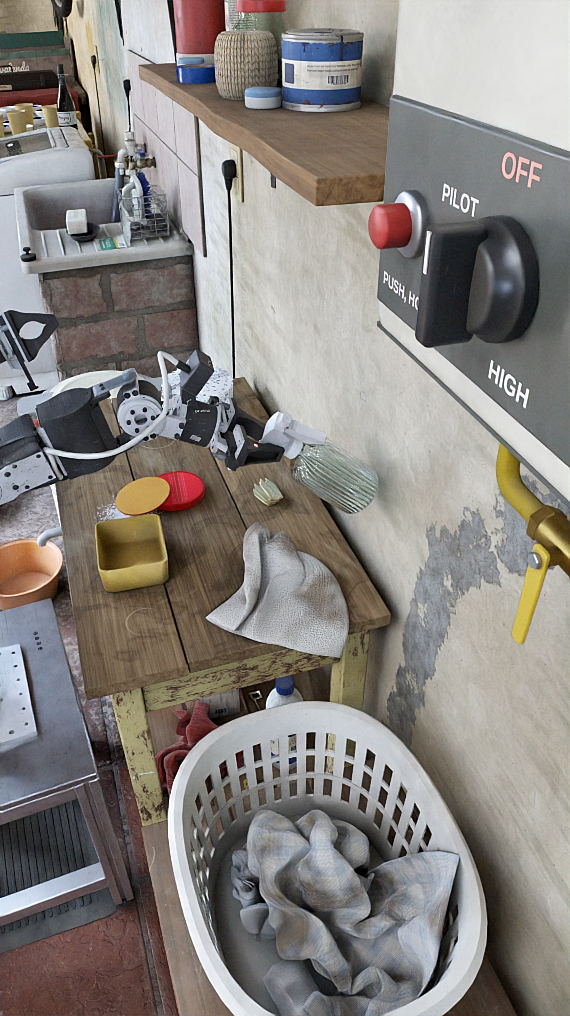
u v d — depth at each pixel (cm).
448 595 93.6
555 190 23.7
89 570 116.5
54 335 210.9
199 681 109.9
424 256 26.2
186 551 120.1
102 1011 130.9
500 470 63.0
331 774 109.7
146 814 124.3
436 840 91.5
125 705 106.4
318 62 76.0
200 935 78.6
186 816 92.2
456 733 99.3
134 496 130.4
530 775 81.9
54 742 122.7
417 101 31.2
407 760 96.2
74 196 264.3
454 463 85.2
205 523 125.9
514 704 82.5
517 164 25.3
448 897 84.0
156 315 216.8
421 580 100.8
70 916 144.4
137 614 108.7
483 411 31.7
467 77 27.7
